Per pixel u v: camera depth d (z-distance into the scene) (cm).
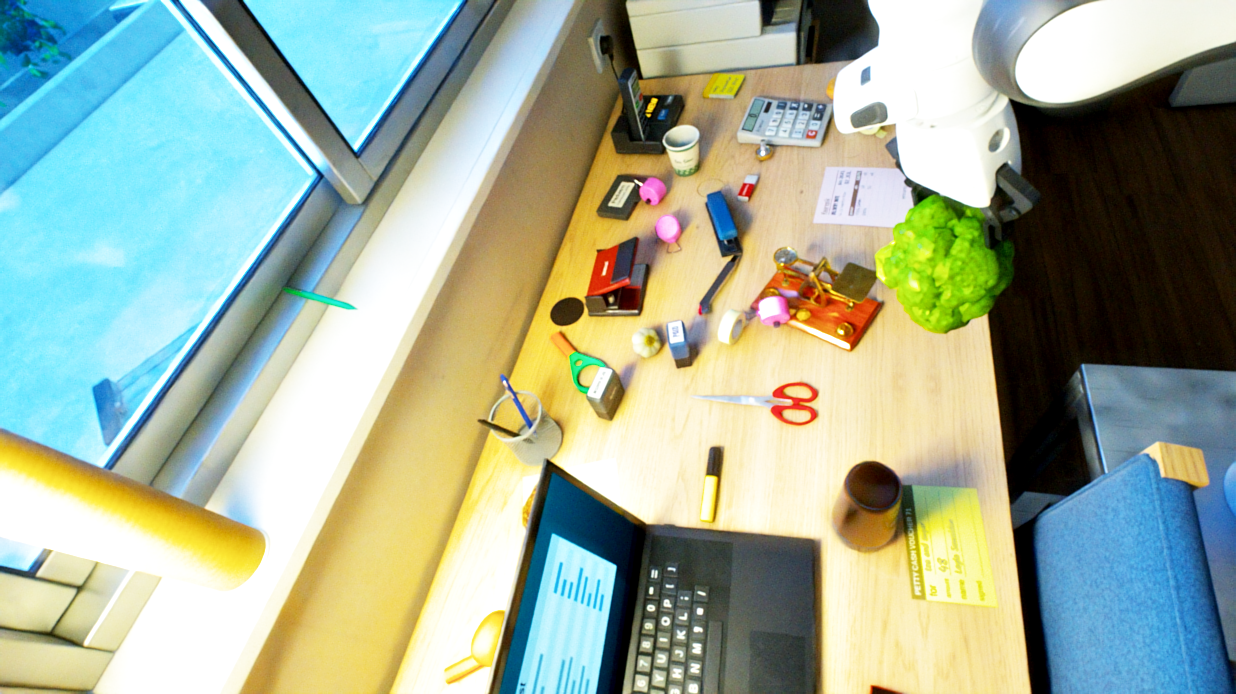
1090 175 184.4
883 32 44.3
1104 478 60.9
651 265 107.1
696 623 70.0
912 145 54.2
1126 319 155.6
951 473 74.2
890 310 89.7
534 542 59.6
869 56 50.2
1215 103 187.0
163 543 48.8
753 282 99.1
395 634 78.4
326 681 67.5
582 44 123.3
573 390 95.6
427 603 81.3
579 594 64.2
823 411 83.1
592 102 130.3
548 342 102.7
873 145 110.6
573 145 122.2
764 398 85.9
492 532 85.0
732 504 78.8
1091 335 155.5
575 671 61.6
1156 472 53.5
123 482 46.7
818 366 87.3
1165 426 79.1
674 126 127.2
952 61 42.4
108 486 45.1
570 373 97.7
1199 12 28.4
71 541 43.5
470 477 93.3
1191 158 178.9
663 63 142.0
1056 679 61.7
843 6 207.3
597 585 67.1
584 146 127.6
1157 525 51.8
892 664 64.5
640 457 86.0
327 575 66.7
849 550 72.1
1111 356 151.1
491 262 95.2
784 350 90.2
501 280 98.4
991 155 49.0
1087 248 170.3
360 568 71.5
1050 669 63.3
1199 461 52.9
